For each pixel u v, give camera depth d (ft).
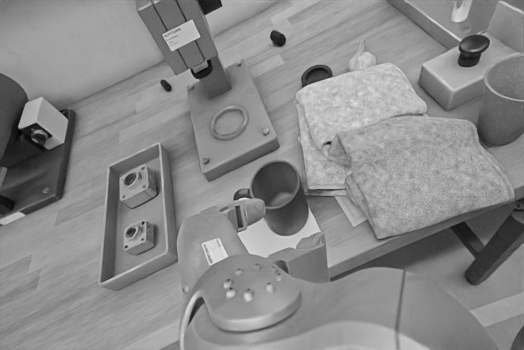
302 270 0.609
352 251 1.485
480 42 1.611
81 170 2.454
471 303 3.666
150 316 1.616
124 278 1.682
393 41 2.199
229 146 1.962
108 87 3.044
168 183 2.015
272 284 0.343
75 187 2.361
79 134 2.737
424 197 1.403
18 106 2.539
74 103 3.051
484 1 1.995
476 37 1.637
